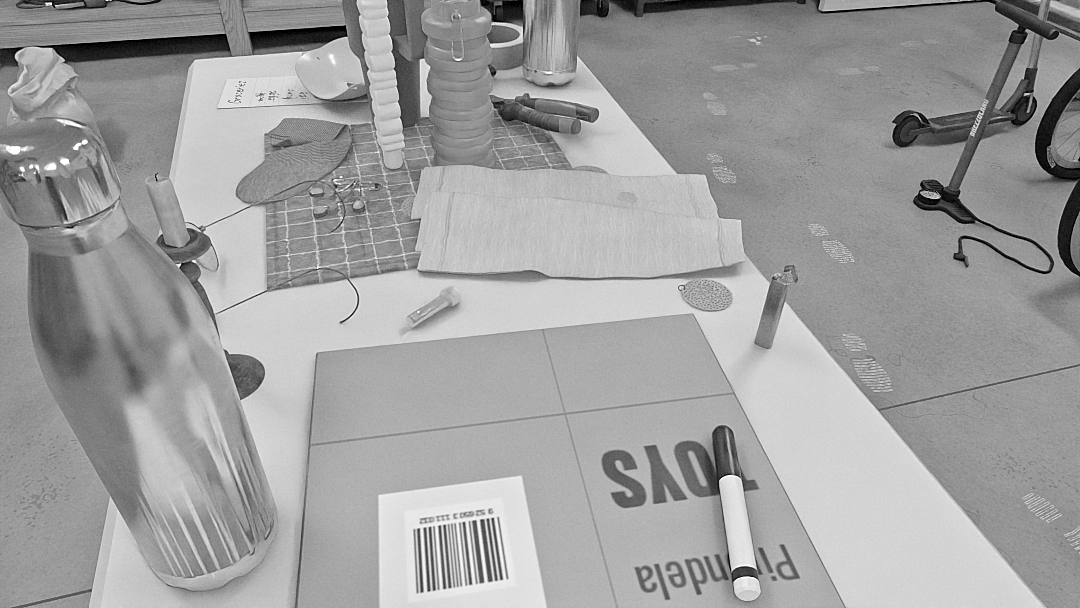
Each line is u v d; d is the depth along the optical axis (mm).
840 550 513
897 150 2822
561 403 599
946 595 489
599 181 862
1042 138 2511
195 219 808
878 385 1853
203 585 467
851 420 605
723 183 2603
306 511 516
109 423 368
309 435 570
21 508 1524
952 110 3107
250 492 455
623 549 499
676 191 861
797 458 573
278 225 795
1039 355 1953
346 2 868
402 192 853
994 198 2565
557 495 531
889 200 2539
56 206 312
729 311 709
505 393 607
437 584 476
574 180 856
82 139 314
